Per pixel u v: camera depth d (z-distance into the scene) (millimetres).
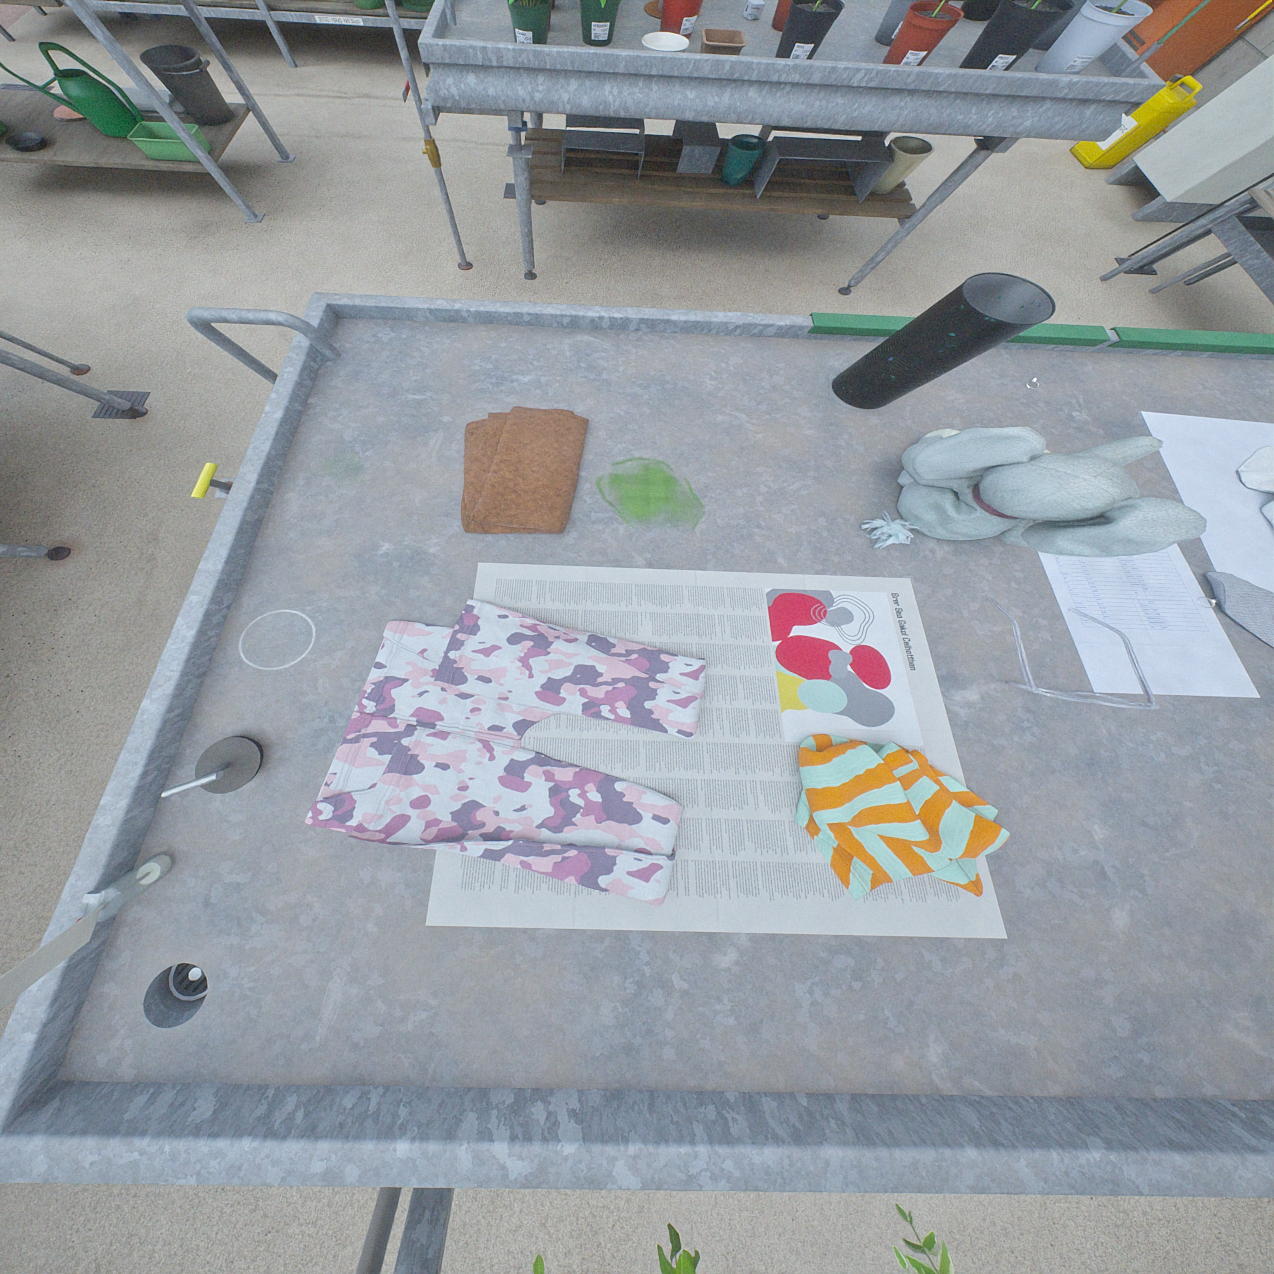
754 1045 325
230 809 374
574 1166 278
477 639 425
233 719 402
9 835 902
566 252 1687
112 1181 269
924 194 1916
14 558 1135
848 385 546
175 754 388
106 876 334
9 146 1504
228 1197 718
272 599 447
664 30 962
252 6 1969
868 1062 323
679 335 614
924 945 352
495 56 894
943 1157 284
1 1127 278
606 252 1694
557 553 477
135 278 1557
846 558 485
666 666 418
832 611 460
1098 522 342
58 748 967
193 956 335
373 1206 719
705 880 364
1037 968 348
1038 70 965
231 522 447
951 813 378
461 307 580
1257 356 622
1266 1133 302
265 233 1676
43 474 1235
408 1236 337
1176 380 609
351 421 538
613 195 1336
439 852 366
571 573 468
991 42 887
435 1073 314
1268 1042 335
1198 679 444
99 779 946
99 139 1537
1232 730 425
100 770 953
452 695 414
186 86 1461
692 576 471
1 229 1638
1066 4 849
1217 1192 282
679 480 519
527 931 348
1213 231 1445
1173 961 353
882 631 453
